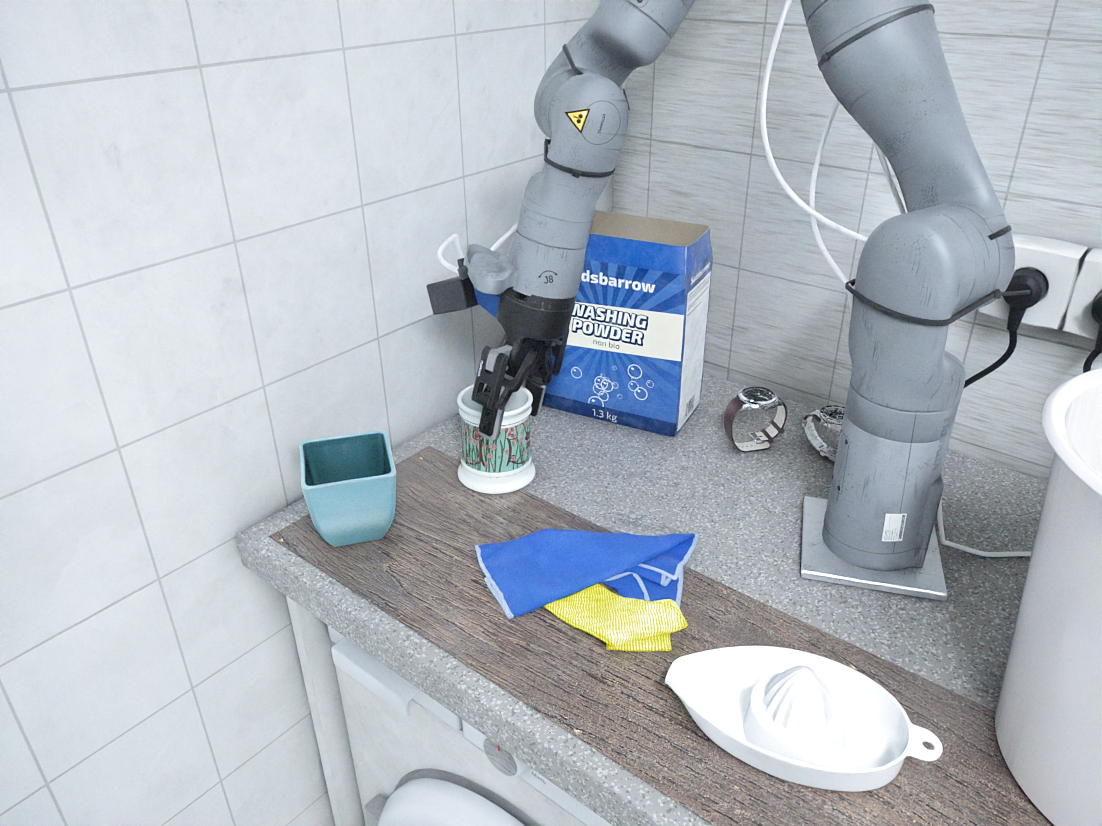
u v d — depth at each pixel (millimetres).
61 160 644
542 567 796
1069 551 516
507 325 838
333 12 784
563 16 1026
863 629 744
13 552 708
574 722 657
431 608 770
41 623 746
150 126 687
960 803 593
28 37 603
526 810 850
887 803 594
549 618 757
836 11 672
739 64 1028
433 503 912
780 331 1136
